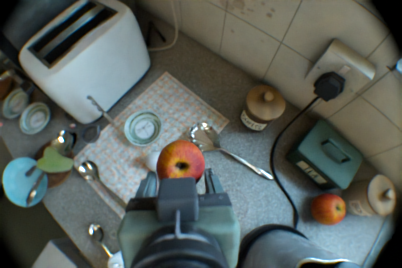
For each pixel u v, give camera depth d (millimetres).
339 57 297
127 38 409
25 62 340
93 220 417
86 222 416
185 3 499
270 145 477
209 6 454
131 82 508
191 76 549
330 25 301
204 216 152
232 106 515
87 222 416
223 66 561
